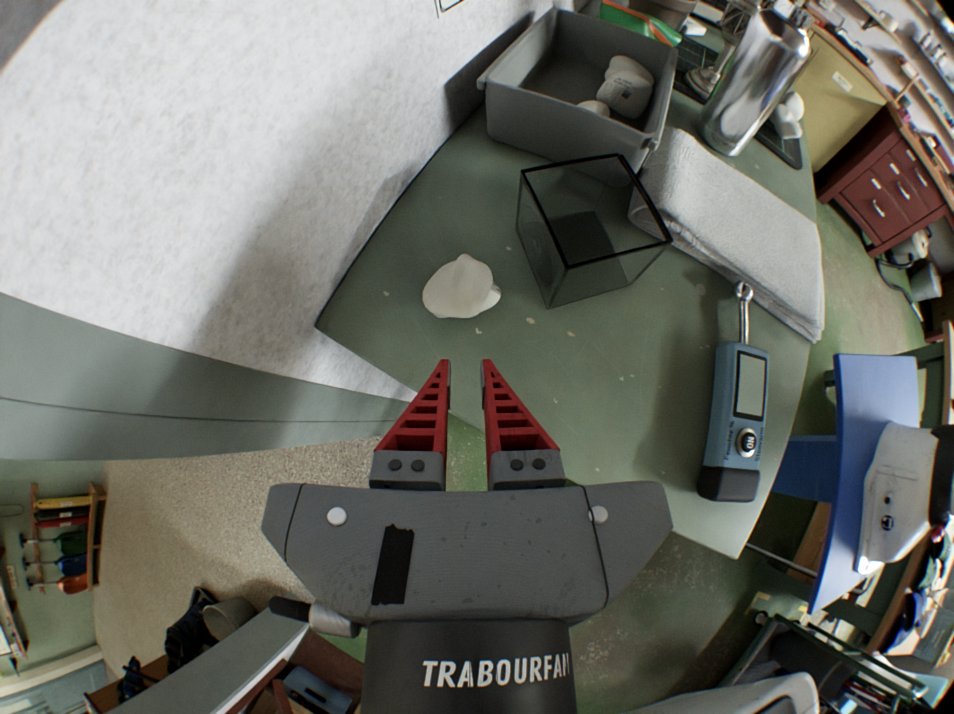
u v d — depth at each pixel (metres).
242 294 0.184
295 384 0.287
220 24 0.071
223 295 0.170
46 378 0.070
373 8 0.128
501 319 0.259
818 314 0.208
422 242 0.277
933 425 0.283
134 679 0.435
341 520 0.082
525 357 0.252
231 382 0.205
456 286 0.226
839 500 0.198
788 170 0.262
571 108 0.211
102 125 0.056
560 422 0.240
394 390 0.588
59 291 0.069
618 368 0.243
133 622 1.015
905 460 0.138
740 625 0.810
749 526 0.203
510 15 0.237
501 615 0.063
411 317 0.266
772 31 0.107
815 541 0.685
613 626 0.909
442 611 0.064
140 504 1.162
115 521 1.157
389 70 0.179
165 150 0.091
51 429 0.075
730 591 0.864
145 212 0.098
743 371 0.206
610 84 0.249
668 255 0.256
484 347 0.256
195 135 0.100
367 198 0.251
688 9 0.231
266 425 0.268
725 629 0.821
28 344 0.057
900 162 0.442
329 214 0.222
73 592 0.809
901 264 0.827
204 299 0.157
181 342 0.153
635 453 0.230
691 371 0.236
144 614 1.029
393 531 0.081
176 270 0.130
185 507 1.139
